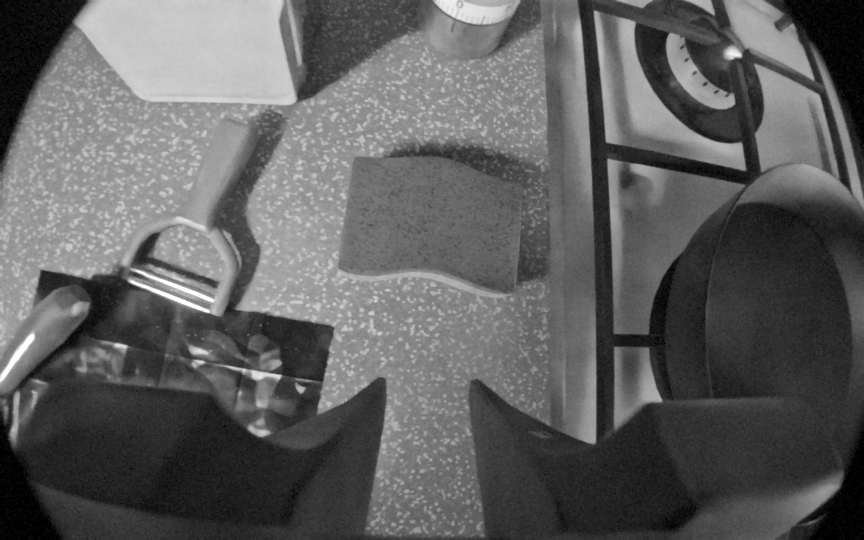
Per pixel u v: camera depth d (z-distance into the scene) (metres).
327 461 0.070
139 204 0.212
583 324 0.296
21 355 0.169
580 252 0.303
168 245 0.213
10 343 0.170
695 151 0.338
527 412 0.239
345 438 0.083
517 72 0.267
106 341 0.199
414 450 0.224
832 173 0.378
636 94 0.333
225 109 0.228
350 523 0.092
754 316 0.274
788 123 0.372
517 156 0.258
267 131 0.231
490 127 0.257
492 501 0.102
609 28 0.338
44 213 0.200
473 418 0.135
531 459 0.071
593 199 0.274
